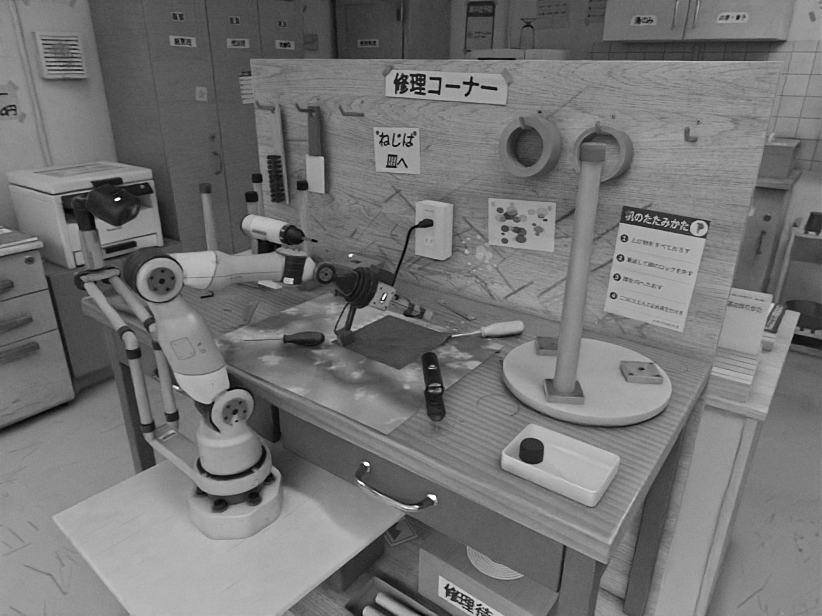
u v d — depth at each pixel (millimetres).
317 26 3774
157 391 2587
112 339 1343
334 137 1431
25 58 2510
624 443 833
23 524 1844
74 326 2462
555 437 815
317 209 1544
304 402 928
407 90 1265
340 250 1540
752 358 1205
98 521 952
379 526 946
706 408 1167
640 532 1216
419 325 1192
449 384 979
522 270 1236
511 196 1198
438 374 925
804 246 3088
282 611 807
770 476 2083
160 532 931
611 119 1036
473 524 826
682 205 1010
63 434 2287
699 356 1072
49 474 2066
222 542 913
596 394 913
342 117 1397
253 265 845
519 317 1241
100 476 2058
